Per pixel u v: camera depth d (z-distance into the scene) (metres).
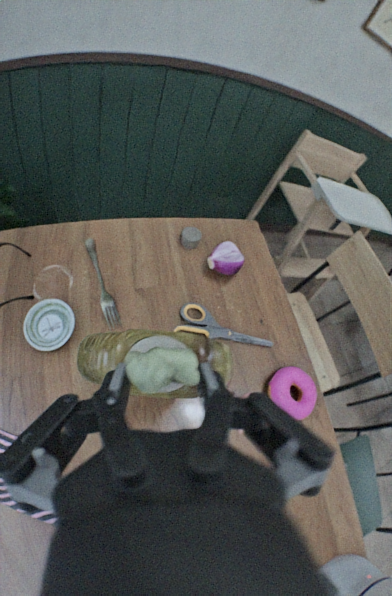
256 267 0.615
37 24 0.331
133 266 0.507
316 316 1.634
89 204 1.140
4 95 0.486
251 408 0.131
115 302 0.461
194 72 0.709
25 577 0.191
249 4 0.485
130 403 0.396
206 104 0.856
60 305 0.402
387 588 0.231
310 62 0.738
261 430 0.136
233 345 0.506
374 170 1.427
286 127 1.046
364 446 0.829
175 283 0.523
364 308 0.811
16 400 0.323
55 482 0.069
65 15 0.350
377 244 2.383
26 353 0.361
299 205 1.172
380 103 0.950
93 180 1.023
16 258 0.419
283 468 0.094
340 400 1.420
